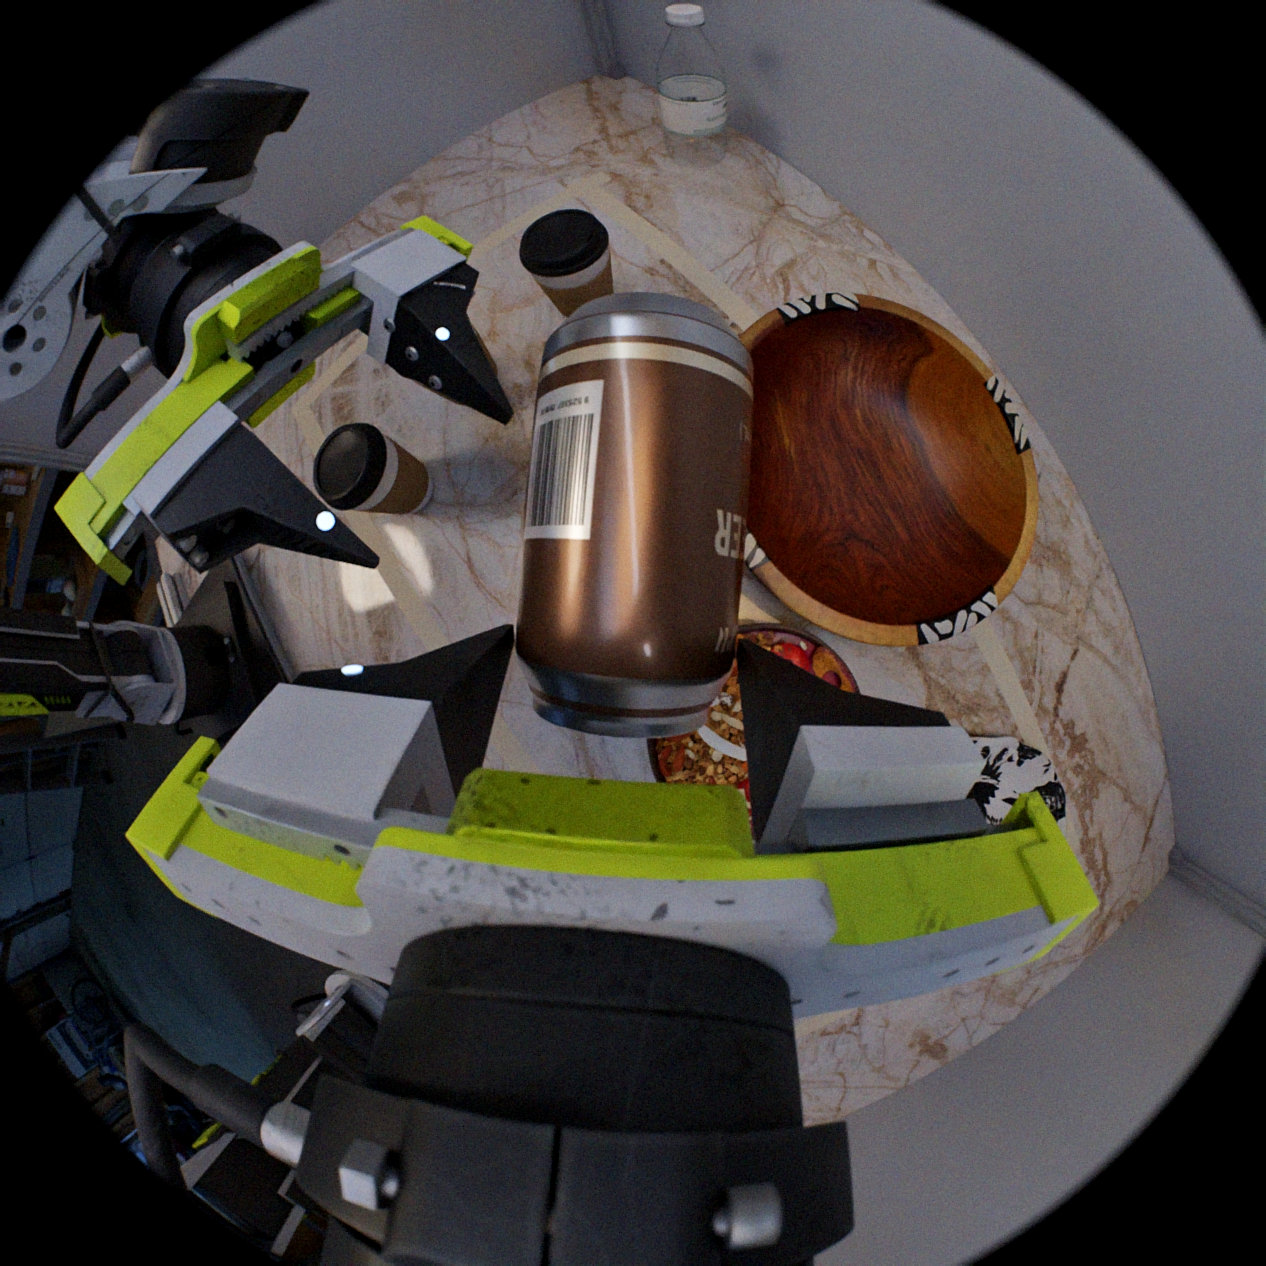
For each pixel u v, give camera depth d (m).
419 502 0.381
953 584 0.298
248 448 0.103
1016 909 0.058
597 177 0.358
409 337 0.145
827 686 0.107
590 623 0.120
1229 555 0.157
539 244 0.270
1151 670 0.307
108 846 1.694
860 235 0.330
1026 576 0.336
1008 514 0.278
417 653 0.411
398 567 0.409
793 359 0.308
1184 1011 0.141
